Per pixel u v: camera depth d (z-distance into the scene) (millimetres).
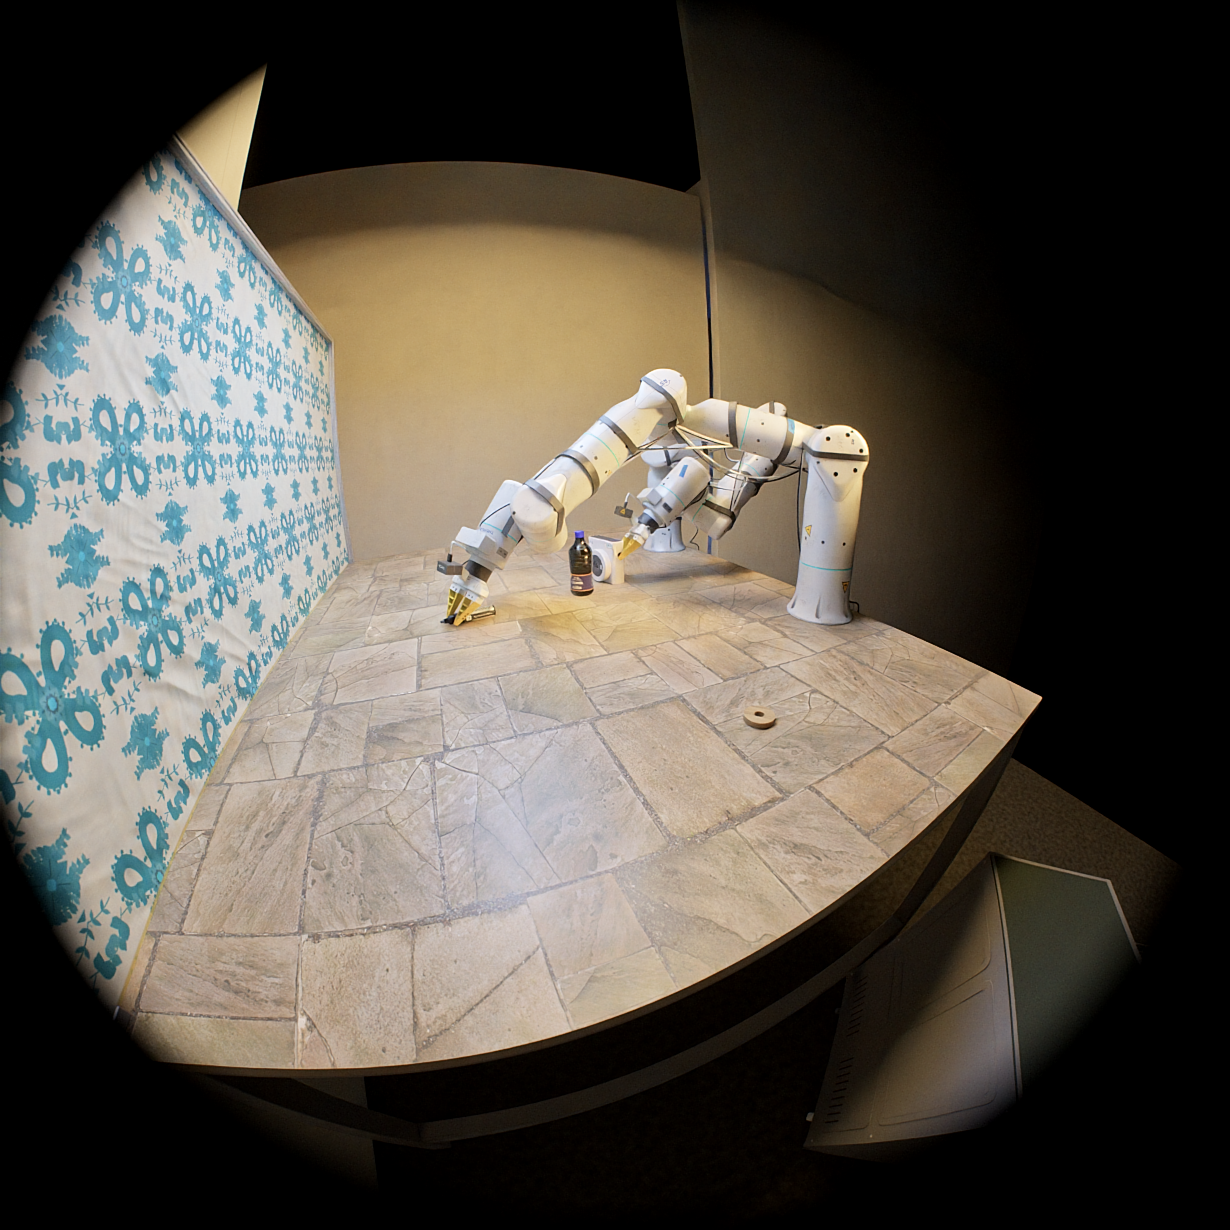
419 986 235
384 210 1856
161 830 275
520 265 2364
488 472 2794
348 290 2004
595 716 603
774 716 565
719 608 992
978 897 452
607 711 614
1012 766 1408
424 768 493
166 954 174
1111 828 853
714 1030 735
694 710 608
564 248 2415
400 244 2010
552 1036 209
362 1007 205
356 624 959
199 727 423
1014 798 1233
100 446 236
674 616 954
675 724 578
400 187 1818
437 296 2252
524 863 366
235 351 558
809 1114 422
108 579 266
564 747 538
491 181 2026
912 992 456
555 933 295
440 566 875
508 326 2500
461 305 2334
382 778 469
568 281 2520
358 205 1765
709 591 1111
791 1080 558
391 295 2133
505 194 2105
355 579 1360
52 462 165
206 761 419
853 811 396
